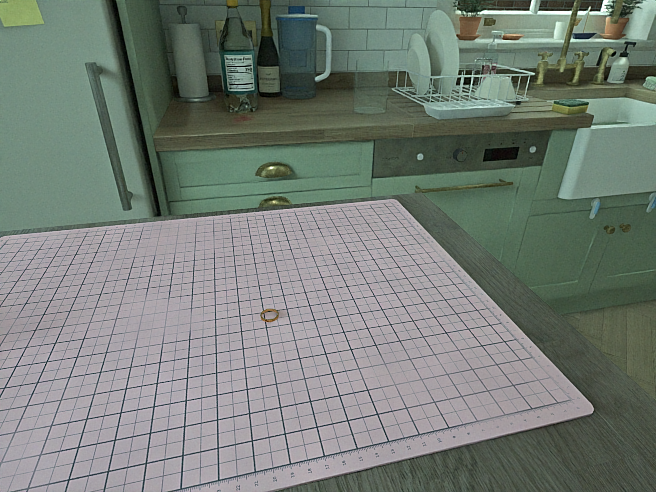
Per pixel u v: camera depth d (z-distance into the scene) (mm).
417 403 352
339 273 521
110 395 356
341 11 1574
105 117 931
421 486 294
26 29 871
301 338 419
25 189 1021
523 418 340
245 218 652
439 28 1371
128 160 1043
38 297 473
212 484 291
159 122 1190
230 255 556
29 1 850
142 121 1040
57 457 307
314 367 386
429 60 1353
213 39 1523
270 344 411
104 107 923
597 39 1914
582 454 316
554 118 1302
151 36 1211
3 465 301
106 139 953
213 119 1227
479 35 1751
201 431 327
